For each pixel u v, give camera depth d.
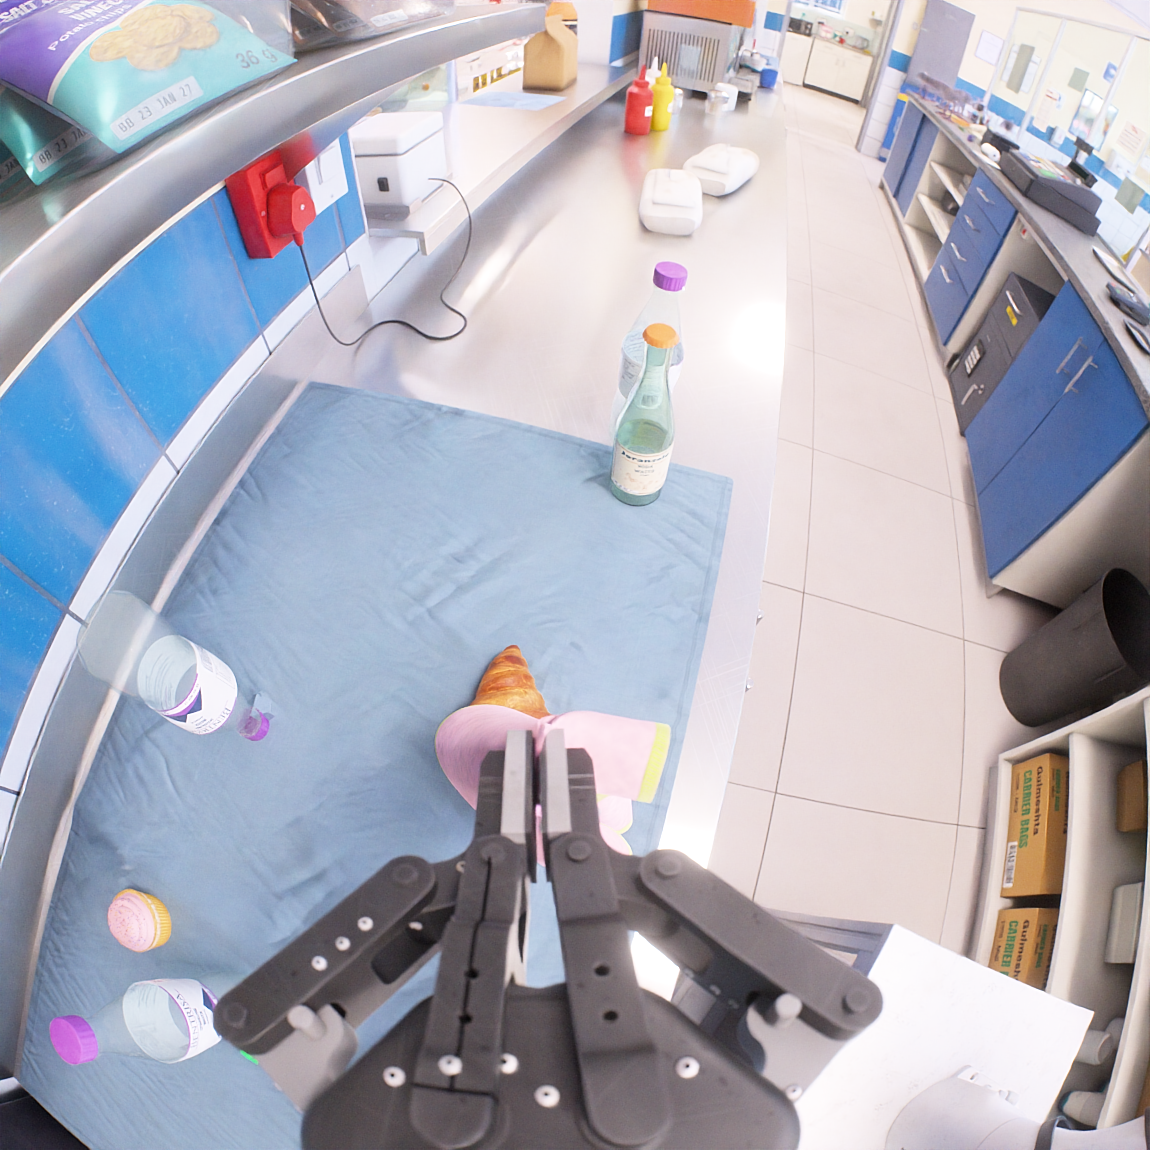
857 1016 0.070
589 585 0.566
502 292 0.807
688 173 0.963
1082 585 1.383
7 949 0.267
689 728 0.501
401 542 0.580
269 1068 0.063
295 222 0.479
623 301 0.808
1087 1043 0.567
